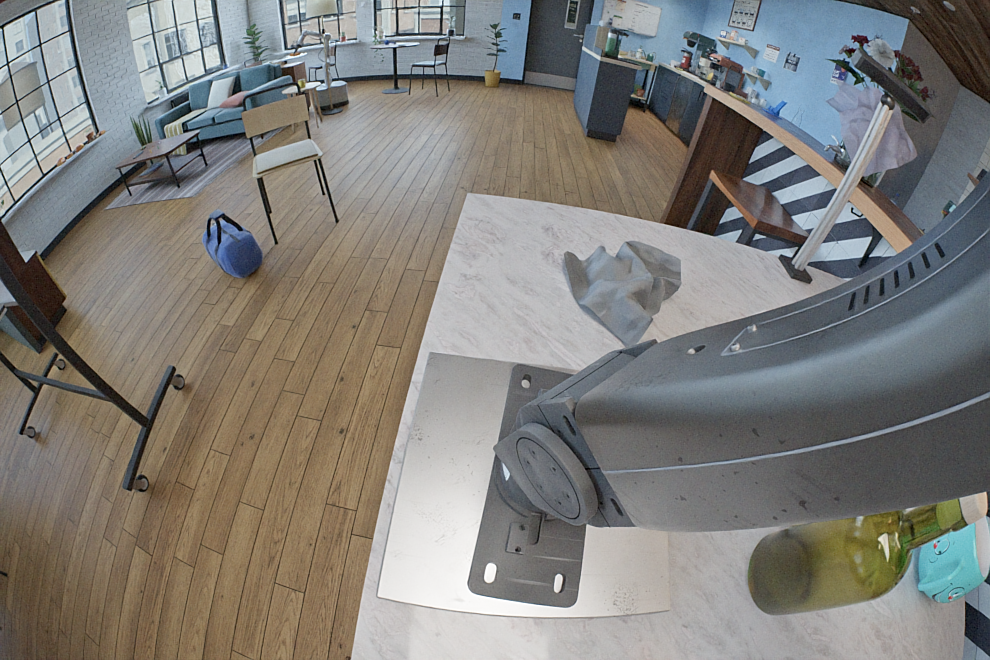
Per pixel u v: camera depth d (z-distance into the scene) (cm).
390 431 121.6
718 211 167.6
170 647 54.7
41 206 155.2
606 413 9.9
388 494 24.6
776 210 112.0
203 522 88.5
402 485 24.1
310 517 98.2
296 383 129.9
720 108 124.1
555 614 18.8
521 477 16.9
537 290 40.1
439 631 18.5
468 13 414.9
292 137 310.5
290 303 157.0
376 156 270.2
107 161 238.7
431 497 23.8
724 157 142.8
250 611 73.6
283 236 191.9
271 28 407.8
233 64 404.7
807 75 196.6
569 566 20.2
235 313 150.3
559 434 13.3
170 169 225.5
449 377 30.5
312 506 100.6
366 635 17.7
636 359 12.7
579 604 19.3
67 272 164.2
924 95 32.8
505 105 401.0
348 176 244.3
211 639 62.8
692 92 346.2
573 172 271.3
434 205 219.3
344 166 256.6
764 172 129.4
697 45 366.3
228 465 104.0
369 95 425.5
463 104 392.6
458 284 39.7
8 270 31.6
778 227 97.8
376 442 118.3
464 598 19.3
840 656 12.7
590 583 20.2
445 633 18.5
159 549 76.8
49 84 102.2
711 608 19.1
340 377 133.8
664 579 20.2
